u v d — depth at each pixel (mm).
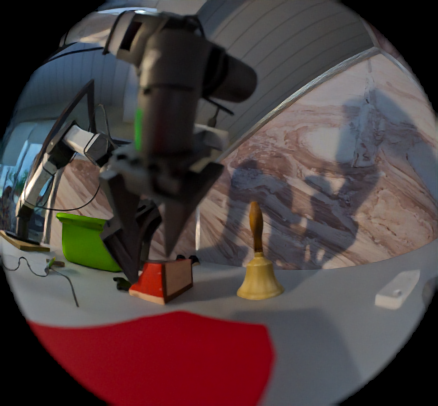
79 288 113
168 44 51
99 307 92
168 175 93
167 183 95
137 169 95
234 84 110
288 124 420
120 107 1494
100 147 195
